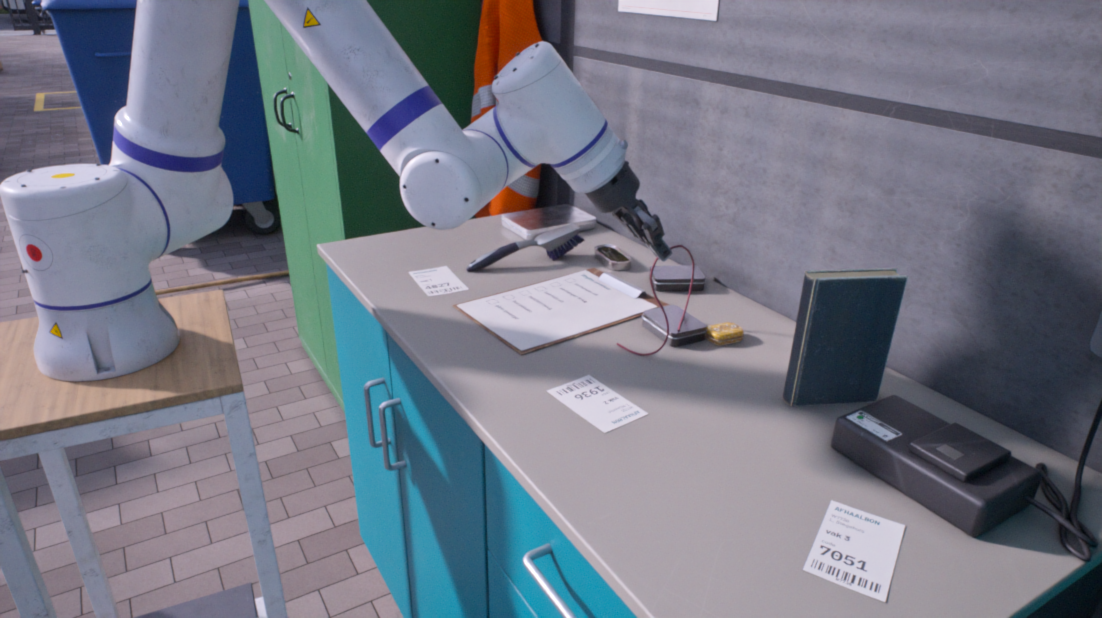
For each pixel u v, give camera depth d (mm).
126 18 3482
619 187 1041
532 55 945
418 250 1585
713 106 1363
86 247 1032
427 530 1365
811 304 976
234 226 4505
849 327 997
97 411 1018
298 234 2650
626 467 912
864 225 1139
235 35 3749
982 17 927
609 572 757
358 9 859
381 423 1331
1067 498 872
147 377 1102
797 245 1262
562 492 867
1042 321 943
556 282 1428
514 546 1000
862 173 1123
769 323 1288
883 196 1100
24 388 1068
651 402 1049
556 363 1146
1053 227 908
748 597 727
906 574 758
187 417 1079
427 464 1273
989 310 999
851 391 1044
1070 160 876
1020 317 966
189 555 2021
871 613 711
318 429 2573
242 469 1149
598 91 1661
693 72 1388
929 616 709
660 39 1448
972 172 979
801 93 1187
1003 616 711
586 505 847
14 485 2275
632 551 781
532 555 882
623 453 938
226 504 2212
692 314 1316
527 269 1497
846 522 827
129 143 1114
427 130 880
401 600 1687
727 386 1092
